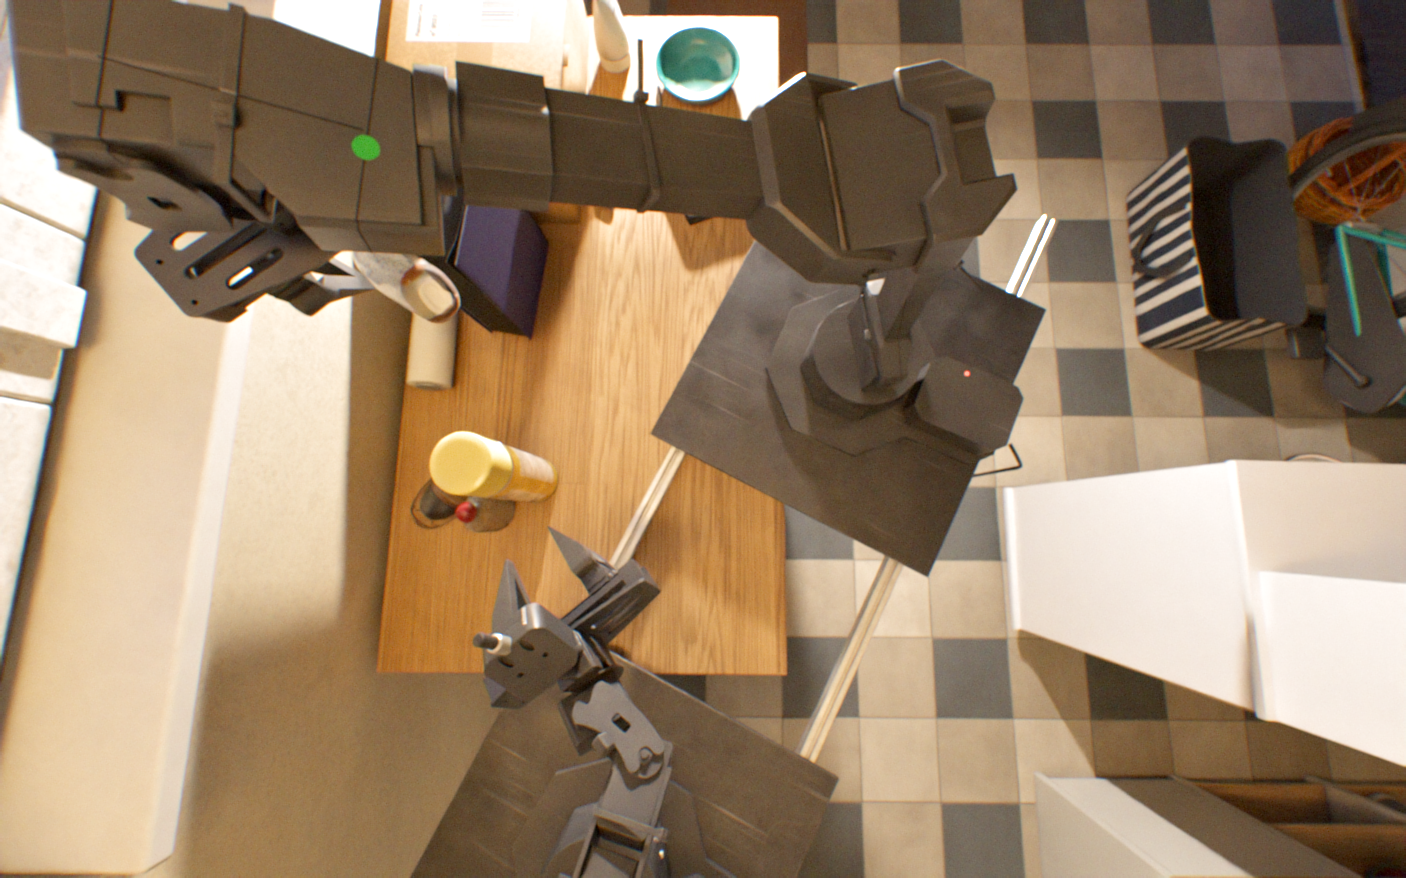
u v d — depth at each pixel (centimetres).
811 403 69.7
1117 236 167.0
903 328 49.7
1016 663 147.6
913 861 140.0
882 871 139.7
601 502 71.3
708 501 71.3
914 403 65.0
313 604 59.3
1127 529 106.3
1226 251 160.5
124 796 39.8
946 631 148.9
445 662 68.2
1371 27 178.4
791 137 26.9
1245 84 175.2
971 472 69.1
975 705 145.9
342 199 19.4
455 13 69.2
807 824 62.8
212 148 18.2
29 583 42.2
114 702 40.8
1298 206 162.5
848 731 145.0
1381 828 118.8
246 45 18.3
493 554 70.3
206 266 29.4
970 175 29.0
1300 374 160.0
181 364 45.0
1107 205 168.8
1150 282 156.1
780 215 26.2
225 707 48.8
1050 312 163.3
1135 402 158.8
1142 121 173.2
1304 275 164.9
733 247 76.9
